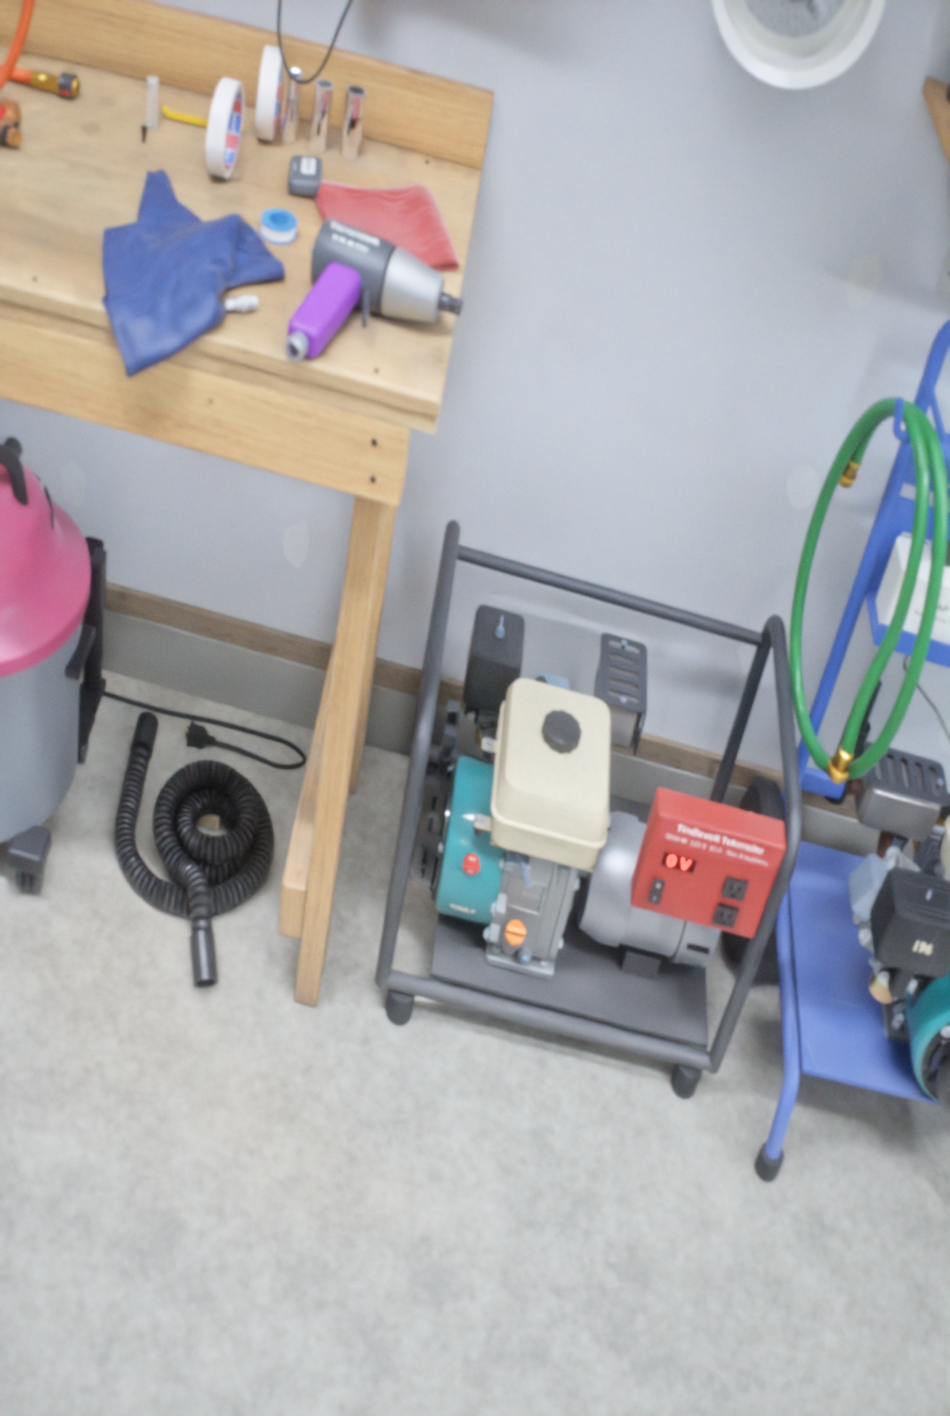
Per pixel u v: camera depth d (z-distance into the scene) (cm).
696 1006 226.2
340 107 196.2
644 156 199.6
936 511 183.1
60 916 219.9
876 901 199.5
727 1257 207.6
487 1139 212.1
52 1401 172.5
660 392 218.6
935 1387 200.1
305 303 159.6
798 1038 236.8
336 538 238.0
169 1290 186.0
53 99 187.7
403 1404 183.3
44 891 222.1
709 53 191.1
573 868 212.3
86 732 234.0
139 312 157.8
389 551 225.6
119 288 160.2
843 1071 213.2
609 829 214.8
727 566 233.4
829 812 256.1
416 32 193.6
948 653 210.7
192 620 247.9
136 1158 197.1
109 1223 189.9
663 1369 194.2
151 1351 180.0
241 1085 208.6
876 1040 218.4
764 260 205.8
